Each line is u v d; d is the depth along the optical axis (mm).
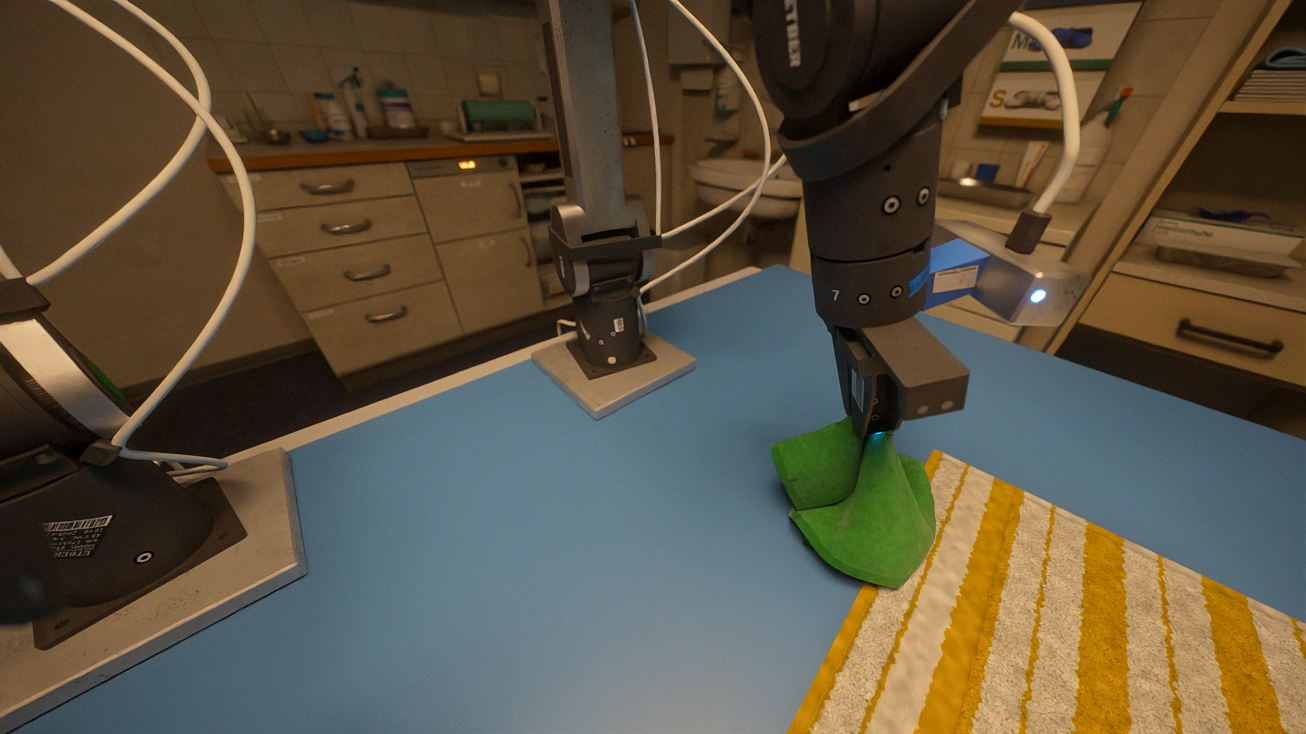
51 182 1295
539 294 2057
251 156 1184
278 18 1461
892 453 272
